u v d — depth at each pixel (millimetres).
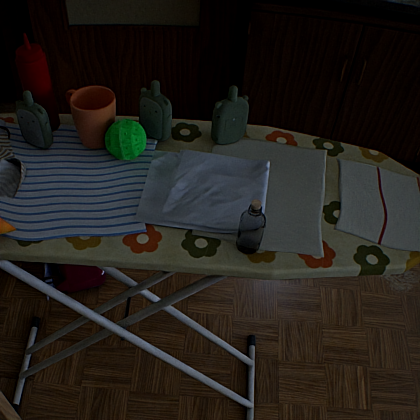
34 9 1812
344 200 865
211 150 928
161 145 934
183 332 1735
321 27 1642
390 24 1584
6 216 838
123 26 1876
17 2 1825
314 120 2010
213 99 2174
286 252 803
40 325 1744
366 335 1736
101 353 1691
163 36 1912
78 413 1581
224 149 930
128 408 1592
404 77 1765
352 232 828
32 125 871
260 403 1604
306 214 847
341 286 1842
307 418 1578
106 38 1928
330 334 1737
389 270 800
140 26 1874
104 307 1357
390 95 1847
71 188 873
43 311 1773
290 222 836
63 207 849
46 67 839
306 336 1732
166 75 2078
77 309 1142
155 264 795
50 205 851
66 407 1591
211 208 844
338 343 1718
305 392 1624
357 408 1595
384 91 1836
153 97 855
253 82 1886
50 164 906
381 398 1613
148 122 905
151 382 1639
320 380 1646
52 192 868
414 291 1837
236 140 928
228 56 1976
